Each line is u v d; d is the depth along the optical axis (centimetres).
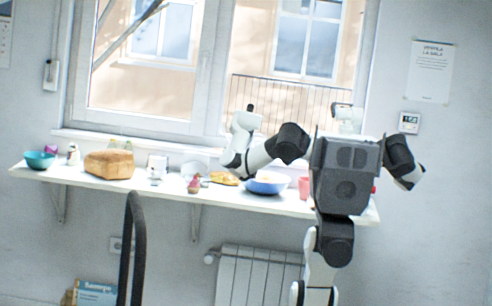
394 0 419.2
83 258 455.4
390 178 436.0
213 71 442.0
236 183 425.6
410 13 419.9
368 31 432.8
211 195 403.9
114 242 450.7
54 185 448.9
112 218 450.0
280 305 439.6
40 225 453.6
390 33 422.4
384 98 428.6
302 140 348.0
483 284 443.1
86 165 416.1
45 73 434.9
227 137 441.8
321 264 363.0
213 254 435.2
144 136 450.9
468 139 429.5
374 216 402.8
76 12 441.1
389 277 445.8
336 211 340.1
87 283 453.1
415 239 441.1
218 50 439.8
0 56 437.4
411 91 426.8
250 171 355.2
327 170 332.6
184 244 450.0
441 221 438.4
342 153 331.5
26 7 432.2
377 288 447.4
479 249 439.8
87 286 453.0
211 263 450.9
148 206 447.5
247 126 378.3
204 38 437.2
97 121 449.1
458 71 423.5
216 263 450.7
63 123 452.6
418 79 425.4
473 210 436.1
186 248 450.3
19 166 411.1
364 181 334.9
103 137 439.7
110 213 449.6
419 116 426.6
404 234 441.0
